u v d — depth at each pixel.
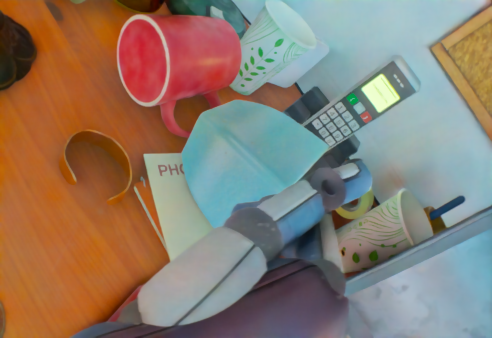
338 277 0.074
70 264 0.177
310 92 0.380
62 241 0.181
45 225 0.178
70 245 0.183
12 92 0.202
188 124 0.301
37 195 0.183
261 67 0.338
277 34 0.300
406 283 0.220
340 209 0.383
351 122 0.340
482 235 0.188
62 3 0.271
